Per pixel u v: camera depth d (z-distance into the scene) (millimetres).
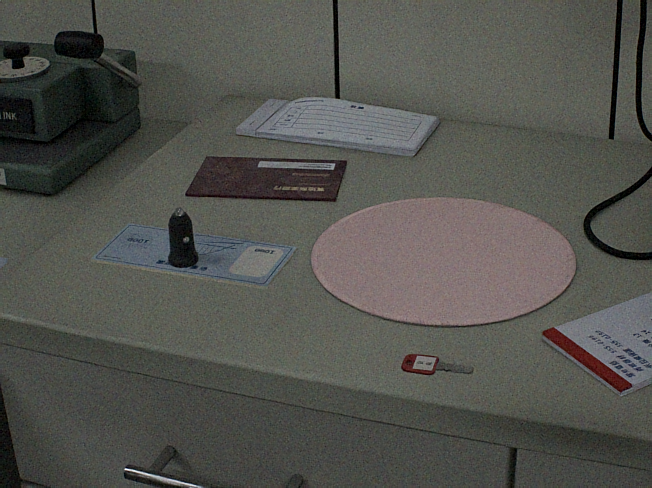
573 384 817
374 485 887
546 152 1176
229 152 1195
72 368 947
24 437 1007
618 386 801
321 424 879
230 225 1051
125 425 954
